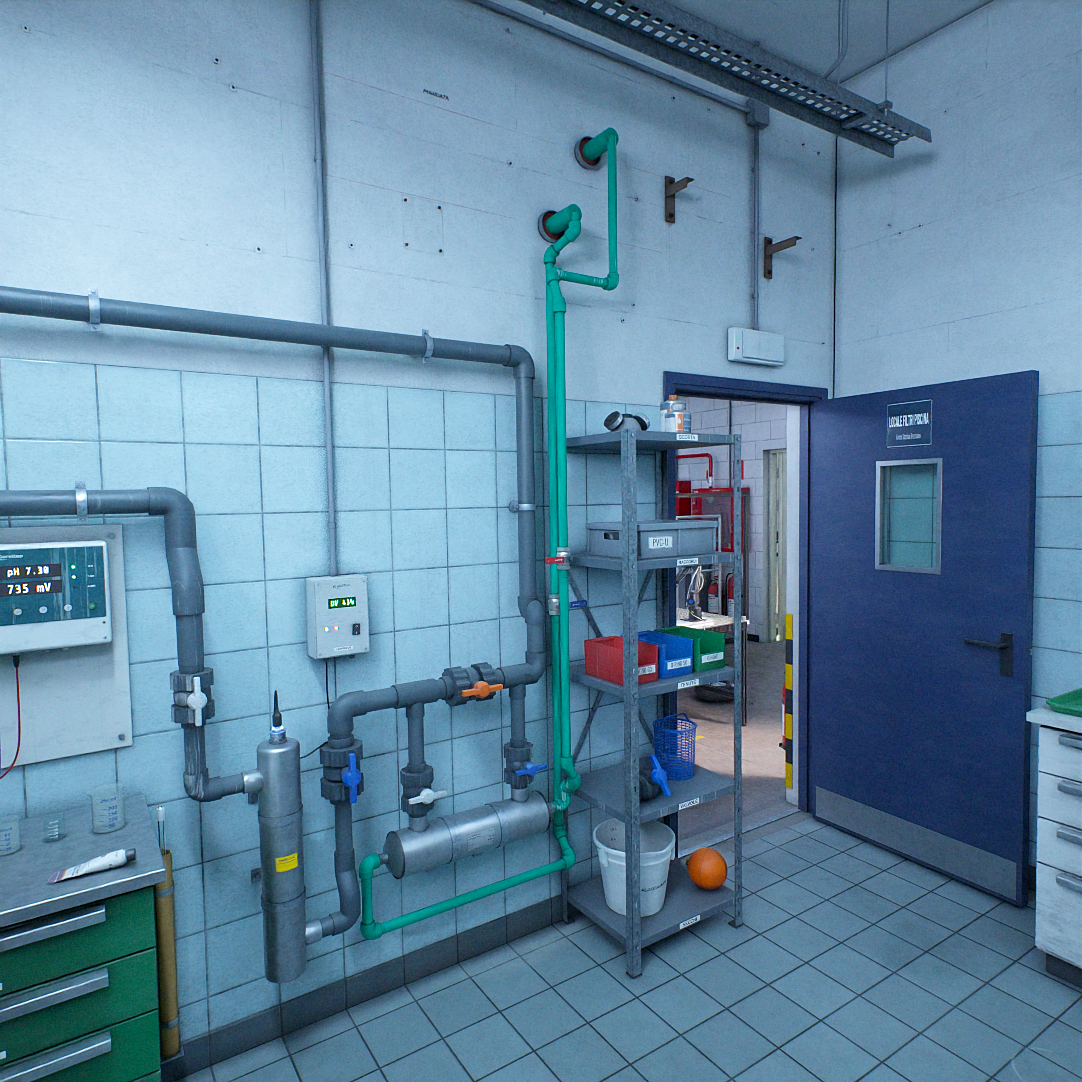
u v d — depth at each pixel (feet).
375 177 7.577
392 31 7.618
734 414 26.747
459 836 7.688
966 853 9.904
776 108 8.749
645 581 9.823
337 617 7.226
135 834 5.784
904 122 9.333
